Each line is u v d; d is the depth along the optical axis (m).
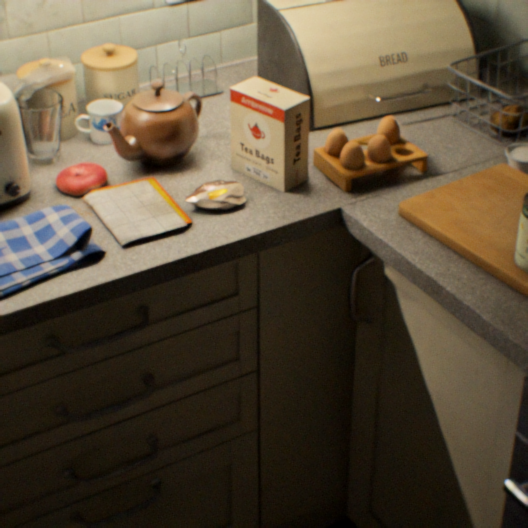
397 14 2.248
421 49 2.234
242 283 1.974
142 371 1.962
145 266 1.798
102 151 2.121
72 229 1.817
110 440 1.990
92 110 2.152
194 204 1.927
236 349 2.056
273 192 1.991
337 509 2.546
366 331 2.083
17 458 1.898
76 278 1.770
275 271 2.002
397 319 1.992
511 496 1.645
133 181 2.006
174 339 1.954
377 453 2.198
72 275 1.777
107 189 1.977
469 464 1.926
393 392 2.078
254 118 1.965
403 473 2.132
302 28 2.184
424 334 1.931
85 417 1.878
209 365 2.039
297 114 1.934
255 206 1.951
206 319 1.971
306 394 2.202
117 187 1.983
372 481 2.247
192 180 2.028
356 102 2.198
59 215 1.864
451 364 1.885
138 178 2.035
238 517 2.273
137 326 1.845
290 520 2.475
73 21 2.215
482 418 1.852
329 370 2.204
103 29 2.257
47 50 2.217
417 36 2.236
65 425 1.919
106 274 1.779
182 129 2.020
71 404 1.914
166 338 1.946
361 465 2.253
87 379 1.895
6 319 1.699
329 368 2.201
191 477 2.145
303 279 2.048
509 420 1.775
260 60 2.339
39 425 1.899
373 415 2.151
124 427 1.992
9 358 1.801
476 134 2.173
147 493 2.103
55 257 1.796
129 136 2.023
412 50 2.227
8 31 2.156
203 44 2.395
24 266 1.777
